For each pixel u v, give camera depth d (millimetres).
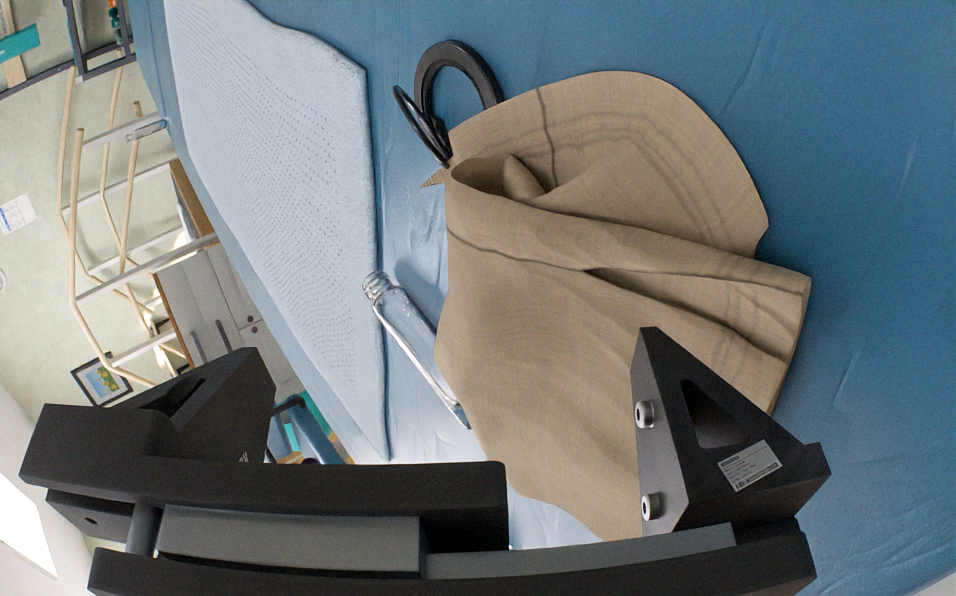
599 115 163
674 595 61
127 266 3502
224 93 515
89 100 2594
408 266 317
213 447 99
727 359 155
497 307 196
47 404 81
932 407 110
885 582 135
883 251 110
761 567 62
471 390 230
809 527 157
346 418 626
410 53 231
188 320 2231
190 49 602
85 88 2528
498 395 233
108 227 3208
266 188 499
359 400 517
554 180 188
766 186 131
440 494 73
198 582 61
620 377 192
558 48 166
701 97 135
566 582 64
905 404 117
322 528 71
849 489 139
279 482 73
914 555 123
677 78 138
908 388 115
